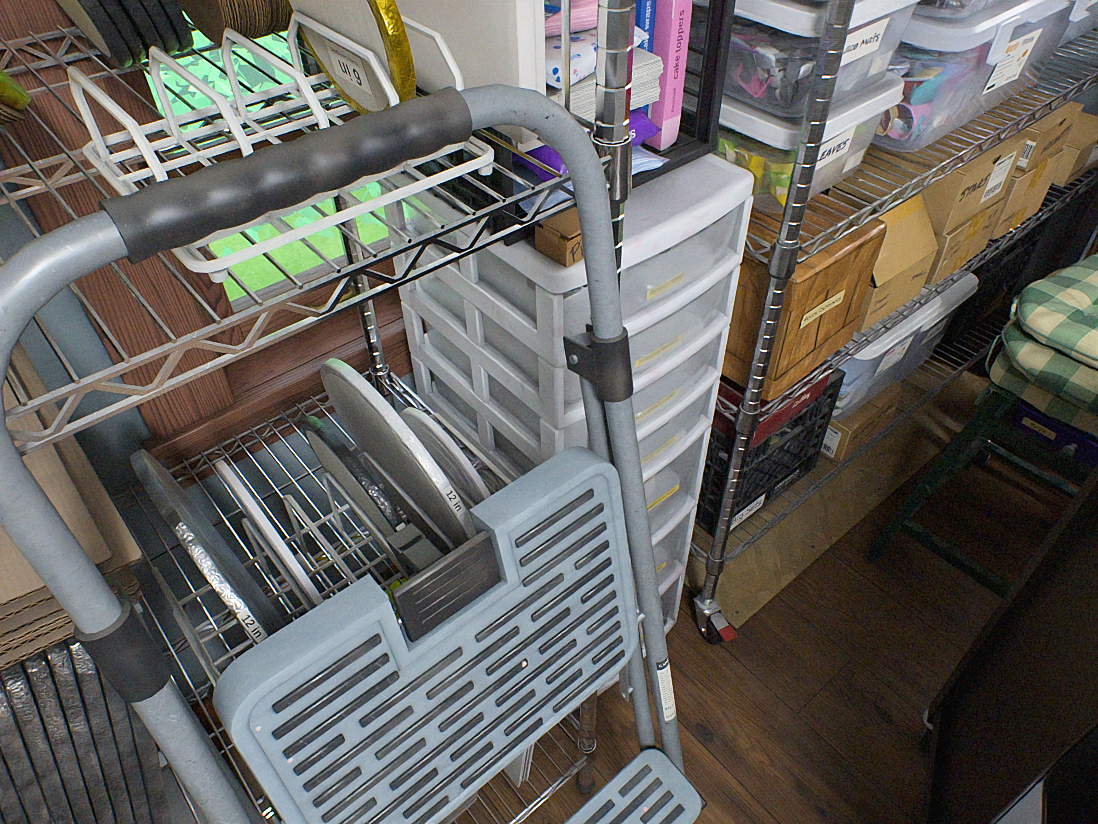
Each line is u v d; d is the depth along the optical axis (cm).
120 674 45.2
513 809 141.0
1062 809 91.6
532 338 90.7
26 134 80.5
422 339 118.9
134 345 99.7
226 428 116.2
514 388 100.5
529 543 63.1
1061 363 128.0
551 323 85.7
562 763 146.5
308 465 132.9
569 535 65.9
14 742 53.9
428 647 59.8
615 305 59.8
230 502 126.1
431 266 51.8
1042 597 109.6
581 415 97.4
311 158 41.1
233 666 52.8
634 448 68.0
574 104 80.6
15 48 75.0
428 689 62.0
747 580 173.2
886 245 128.2
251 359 121.4
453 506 74.2
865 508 186.9
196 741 50.9
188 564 127.4
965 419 207.3
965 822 111.7
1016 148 134.3
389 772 62.3
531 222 55.6
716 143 98.7
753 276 111.7
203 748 51.6
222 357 45.4
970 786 114.4
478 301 97.0
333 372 81.8
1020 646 112.1
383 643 57.0
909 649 161.9
